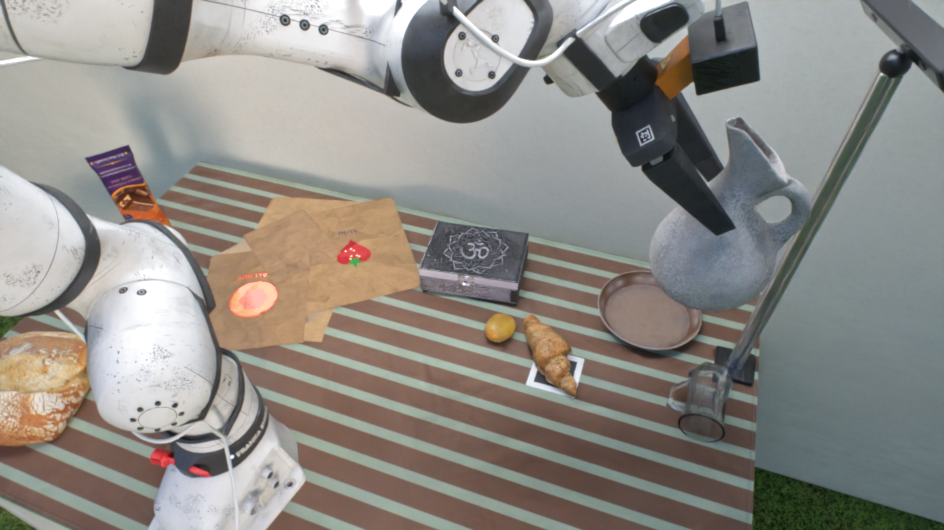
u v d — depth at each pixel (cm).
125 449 86.5
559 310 103.5
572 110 101.1
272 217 121.9
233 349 98.7
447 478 82.7
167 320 54.3
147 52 34.1
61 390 87.3
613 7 39.5
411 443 86.5
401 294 106.7
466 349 98.0
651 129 46.2
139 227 61.3
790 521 148.6
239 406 68.2
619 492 80.9
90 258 50.4
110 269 55.6
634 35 41.8
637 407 89.9
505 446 85.9
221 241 117.3
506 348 98.0
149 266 57.8
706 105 92.2
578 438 86.6
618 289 105.6
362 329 101.3
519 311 103.5
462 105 40.1
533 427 87.9
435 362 96.3
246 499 75.1
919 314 105.5
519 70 39.9
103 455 85.9
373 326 101.7
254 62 118.5
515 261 102.6
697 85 44.3
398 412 90.1
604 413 89.3
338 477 83.1
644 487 81.3
